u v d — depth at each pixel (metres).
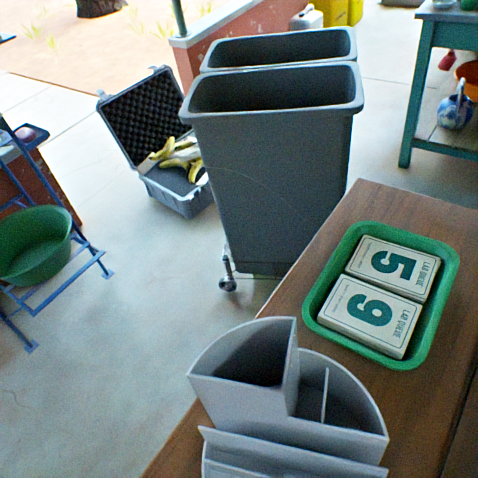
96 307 1.779
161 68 2.210
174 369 1.511
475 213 0.496
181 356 1.545
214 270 1.825
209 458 0.336
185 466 0.345
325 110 1.014
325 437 0.297
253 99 1.305
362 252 0.466
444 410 0.345
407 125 1.952
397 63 2.965
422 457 0.323
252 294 1.699
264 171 1.207
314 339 0.410
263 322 0.300
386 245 0.468
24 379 1.579
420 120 2.066
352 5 3.429
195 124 1.132
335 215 0.531
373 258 0.458
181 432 0.366
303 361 0.338
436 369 0.371
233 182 1.271
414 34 3.275
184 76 2.561
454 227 0.486
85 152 2.751
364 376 0.376
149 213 2.182
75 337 1.683
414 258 0.449
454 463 0.317
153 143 2.259
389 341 0.378
